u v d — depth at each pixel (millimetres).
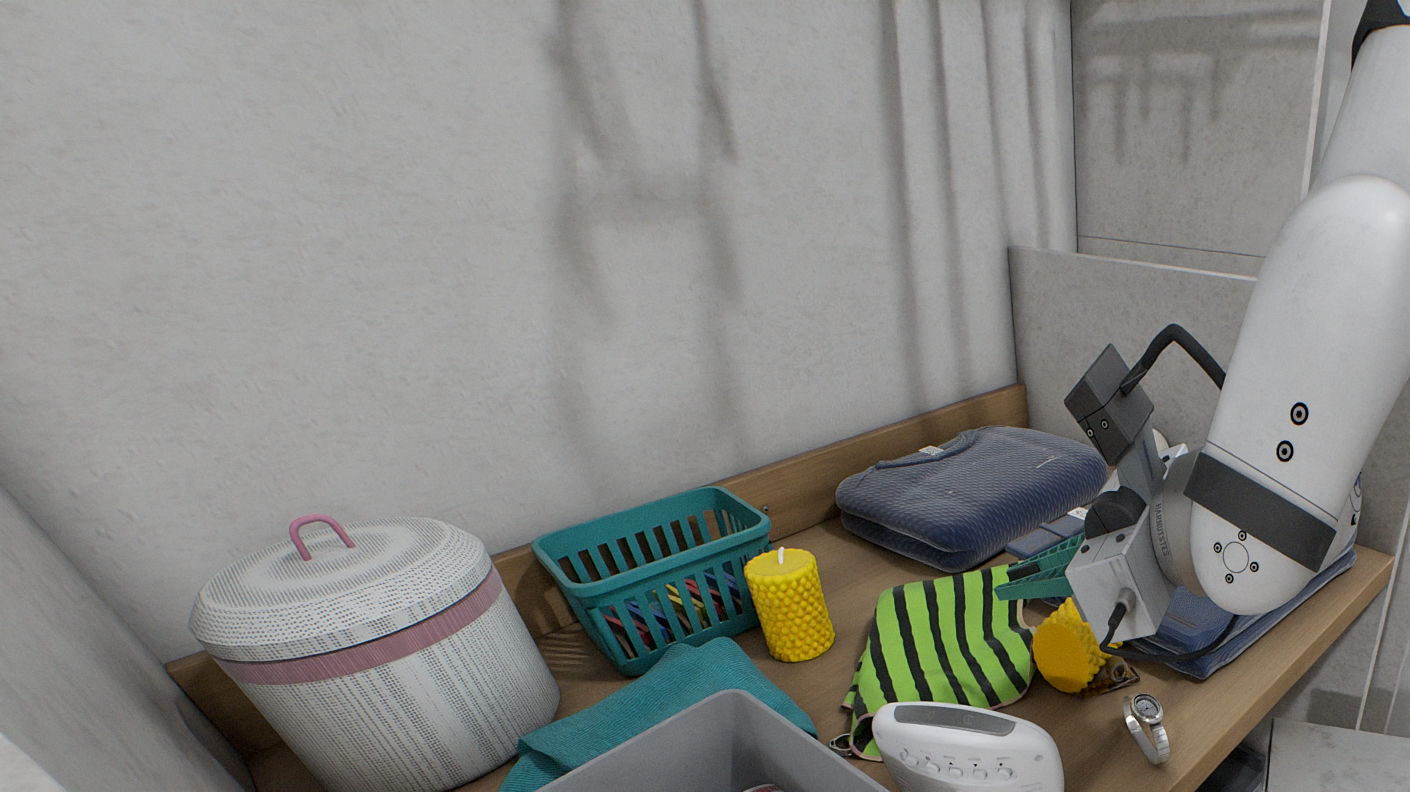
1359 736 665
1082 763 554
